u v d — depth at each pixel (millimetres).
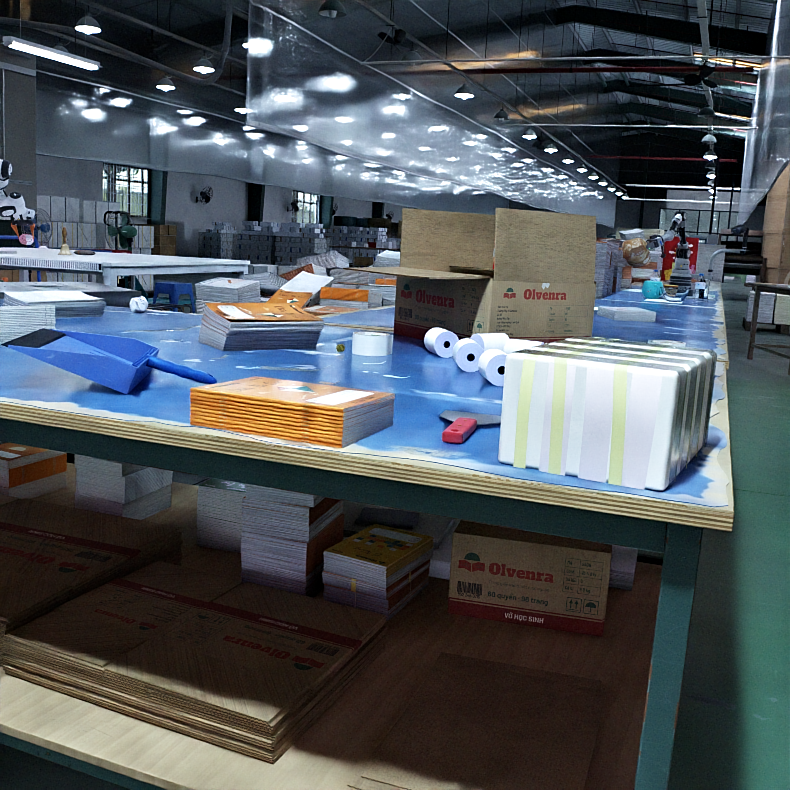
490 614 1953
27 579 1783
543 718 1513
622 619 1989
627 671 1739
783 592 2645
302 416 1122
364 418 1162
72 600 1744
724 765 1718
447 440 1165
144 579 1873
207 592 1825
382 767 1348
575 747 1427
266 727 1361
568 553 1882
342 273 4598
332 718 1517
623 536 1006
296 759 1389
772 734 1838
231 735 1391
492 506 1059
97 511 2441
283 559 1984
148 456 1239
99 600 1753
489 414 1379
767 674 2111
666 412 961
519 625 1933
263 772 1349
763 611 2495
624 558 2249
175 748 1399
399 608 1978
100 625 1642
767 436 4996
